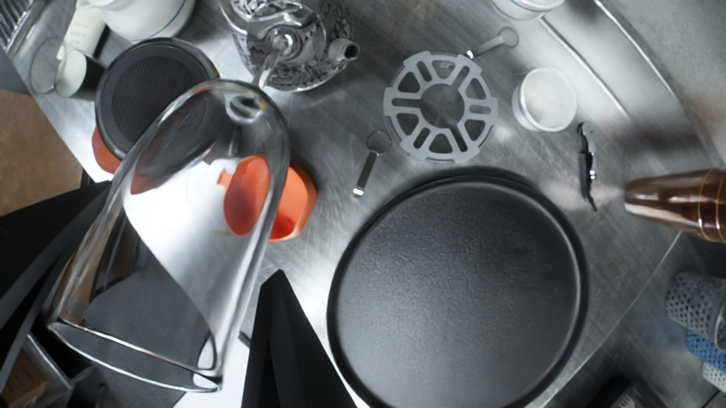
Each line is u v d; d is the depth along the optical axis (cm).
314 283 40.9
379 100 38.9
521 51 37.8
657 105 31.4
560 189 39.0
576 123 38.3
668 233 38.9
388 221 39.5
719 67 21.5
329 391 6.7
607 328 40.3
